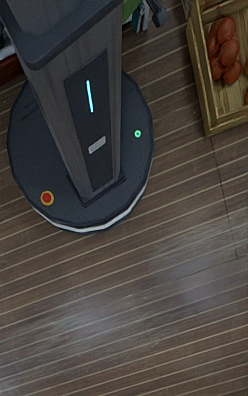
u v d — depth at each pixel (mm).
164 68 1091
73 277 1328
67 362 1447
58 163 975
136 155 955
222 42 984
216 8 978
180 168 1180
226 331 1355
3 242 1304
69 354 1434
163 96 1116
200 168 1176
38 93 453
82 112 518
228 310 1328
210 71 971
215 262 1273
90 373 1456
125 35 1071
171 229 1246
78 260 1306
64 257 1306
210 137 1147
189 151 1162
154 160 1178
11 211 1265
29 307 1380
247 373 1406
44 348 1433
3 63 996
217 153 1158
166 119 1136
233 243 1247
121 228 1257
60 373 1465
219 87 1088
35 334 1416
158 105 1125
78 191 967
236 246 1250
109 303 1352
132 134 939
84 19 355
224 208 1211
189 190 1201
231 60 989
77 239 1281
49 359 1448
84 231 1111
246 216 1215
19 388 1503
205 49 956
